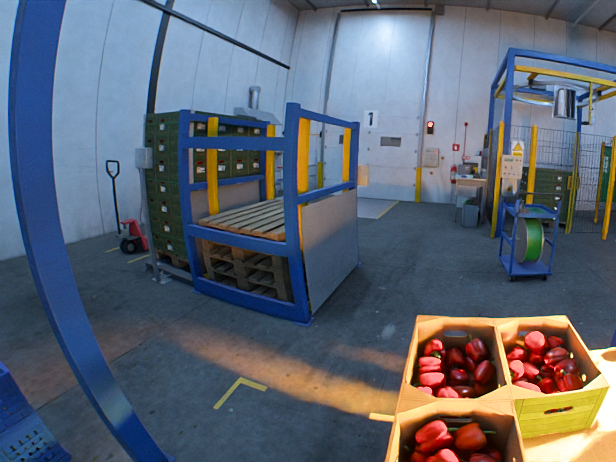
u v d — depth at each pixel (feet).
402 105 23.006
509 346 3.125
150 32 6.989
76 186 4.369
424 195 24.275
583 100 24.336
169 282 5.057
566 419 1.915
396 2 21.827
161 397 1.974
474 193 24.572
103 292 3.171
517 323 3.129
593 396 1.898
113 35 5.015
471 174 21.568
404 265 10.323
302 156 6.113
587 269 10.933
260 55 17.238
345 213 8.344
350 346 5.204
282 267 5.627
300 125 6.022
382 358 5.023
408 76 22.999
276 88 20.616
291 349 4.571
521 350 2.994
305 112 5.581
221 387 2.847
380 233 14.069
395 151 23.408
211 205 5.999
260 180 9.235
